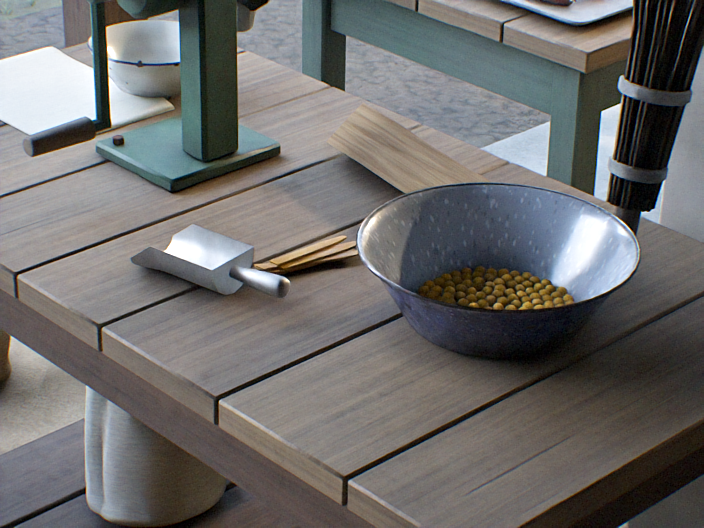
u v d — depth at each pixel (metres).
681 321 1.958
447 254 2.032
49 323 2.120
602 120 4.391
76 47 2.660
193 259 2.047
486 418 1.779
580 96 2.767
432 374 1.852
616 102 2.879
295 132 2.395
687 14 1.922
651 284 2.033
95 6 2.131
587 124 2.802
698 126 2.148
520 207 2.040
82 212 2.172
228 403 1.796
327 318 1.951
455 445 1.735
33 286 2.009
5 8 4.996
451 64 2.972
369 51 4.784
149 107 2.448
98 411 2.477
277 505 1.882
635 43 1.958
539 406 1.800
